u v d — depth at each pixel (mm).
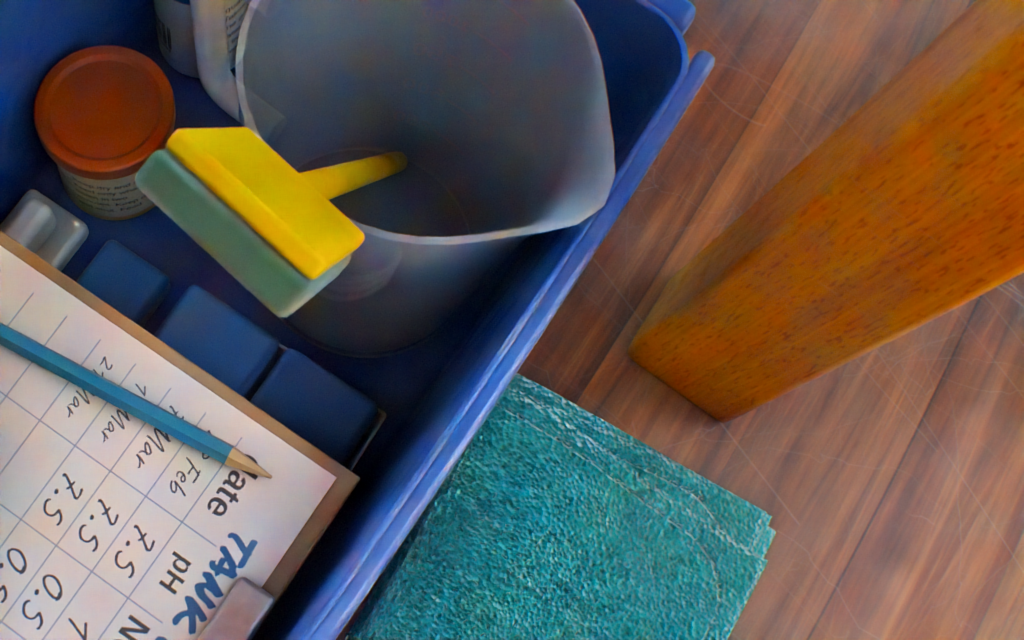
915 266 315
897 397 498
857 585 476
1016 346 505
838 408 496
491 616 451
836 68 542
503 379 333
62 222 497
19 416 367
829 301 360
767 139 530
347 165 359
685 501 467
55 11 446
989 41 242
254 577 354
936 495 486
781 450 491
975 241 288
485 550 459
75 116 458
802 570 478
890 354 503
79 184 479
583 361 501
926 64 288
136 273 486
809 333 384
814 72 541
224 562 355
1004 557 479
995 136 253
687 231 517
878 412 496
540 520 459
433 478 326
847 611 473
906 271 320
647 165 352
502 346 336
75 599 352
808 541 481
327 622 315
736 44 544
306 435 412
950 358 503
